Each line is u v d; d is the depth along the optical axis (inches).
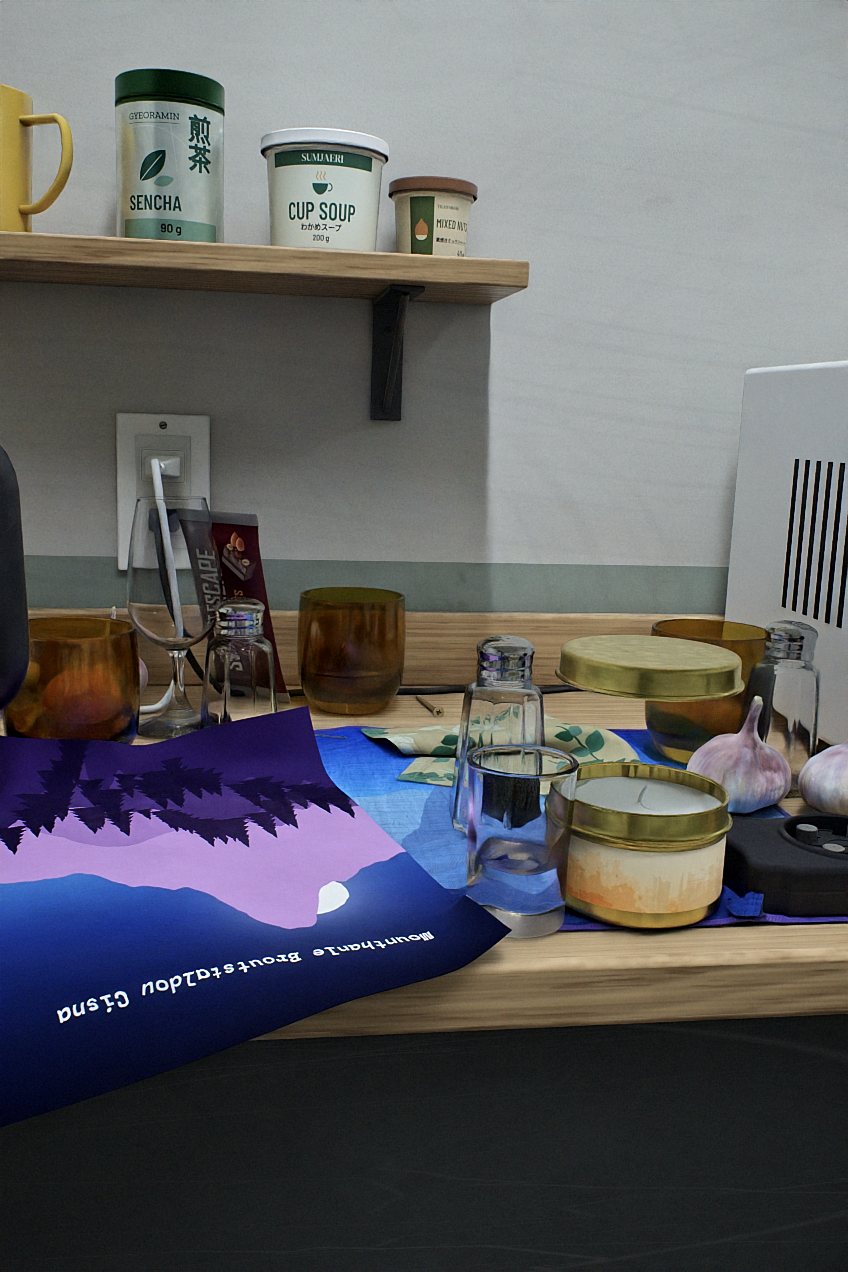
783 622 27.16
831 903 20.40
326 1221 19.71
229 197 34.17
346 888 20.97
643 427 37.26
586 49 34.87
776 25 35.54
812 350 37.61
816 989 19.31
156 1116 18.91
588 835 19.56
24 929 18.95
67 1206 18.97
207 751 27.16
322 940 18.86
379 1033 18.33
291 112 33.99
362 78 34.10
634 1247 20.70
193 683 36.13
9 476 23.02
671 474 37.69
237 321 34.85
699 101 35.63
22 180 30.18
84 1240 19.13
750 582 34.73
